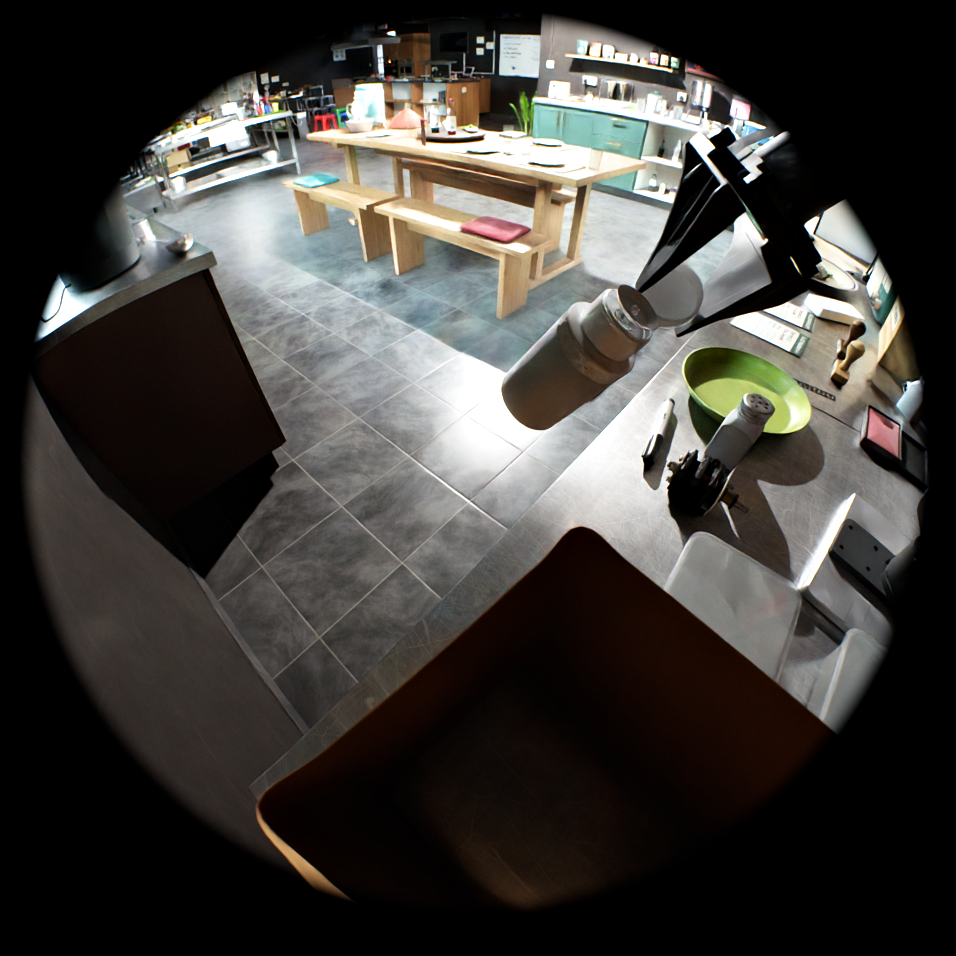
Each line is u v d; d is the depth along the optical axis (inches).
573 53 151.30
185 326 41.13
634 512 18.18
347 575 51.43
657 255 9.71
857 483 19.40
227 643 38.18
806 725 4.86
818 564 15.82
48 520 18.33
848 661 13.40
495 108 337.53
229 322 44.92
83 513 25.10
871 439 20.92
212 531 55.10
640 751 10.16
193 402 46.43
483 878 9.71
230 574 50.94
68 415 35.41
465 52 313.08
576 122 155.88
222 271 112.59
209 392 47.44
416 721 7.49
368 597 49.58
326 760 4.90
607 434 21.43
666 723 8.15
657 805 10.92
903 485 19.31
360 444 66.54
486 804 11.10
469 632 5.87
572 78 160.07
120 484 42.93
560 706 13.00
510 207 149.66
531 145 97.01
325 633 46.50
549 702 13.08
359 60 389.18
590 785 11.41
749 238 10.15
